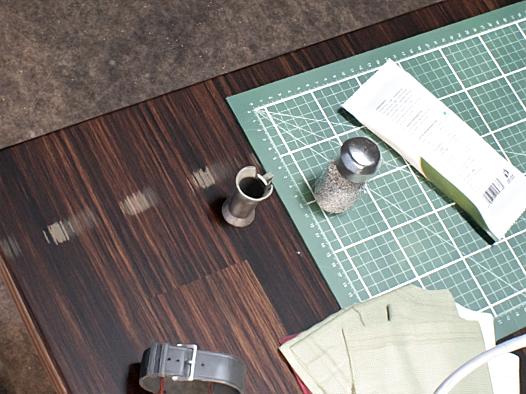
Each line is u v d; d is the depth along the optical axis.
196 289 1.063
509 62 1.265
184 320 1.046
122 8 2.117
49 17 2.073
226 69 2.108
